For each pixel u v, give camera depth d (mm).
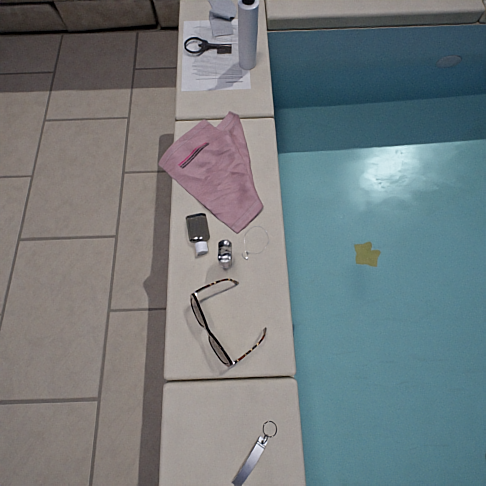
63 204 1183
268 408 487
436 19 794
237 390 496
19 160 1250
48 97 1357
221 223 591
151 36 1471
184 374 505
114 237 1138
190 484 456
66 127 1302
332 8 781
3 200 1192
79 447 919
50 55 1436
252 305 540
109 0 1348
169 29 1498
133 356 1000
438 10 776
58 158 1252
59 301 1061
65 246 1127
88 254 1116
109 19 1422
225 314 535
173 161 637
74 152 1261
